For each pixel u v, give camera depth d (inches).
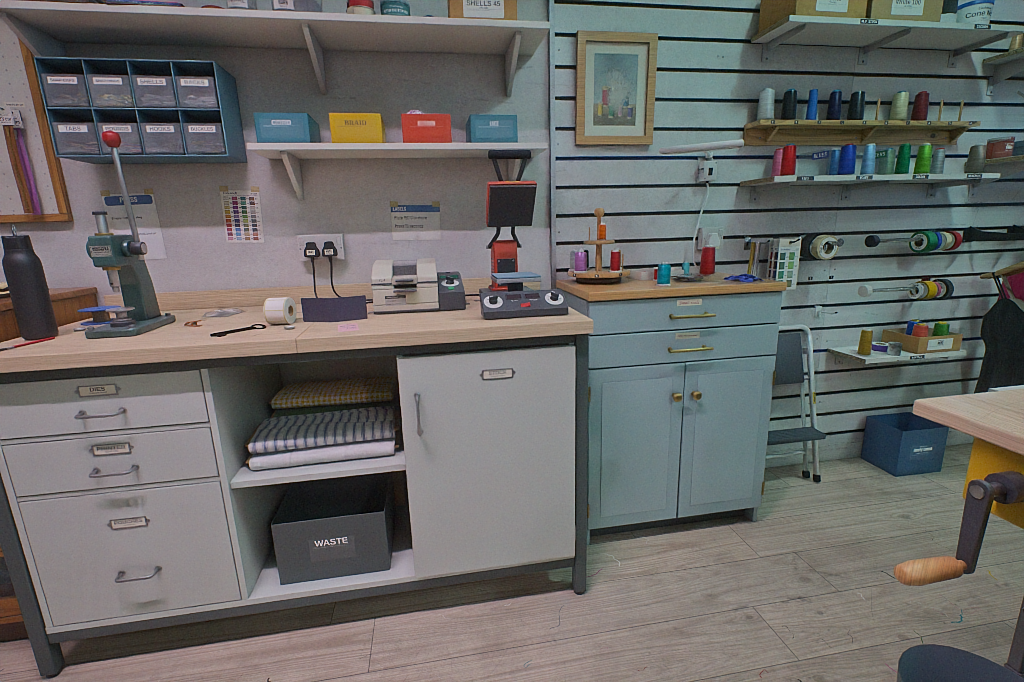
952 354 78.38
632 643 51.24
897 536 67.04
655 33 65.74
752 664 48.42
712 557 63.94
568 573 61.79
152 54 58.29
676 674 47.59
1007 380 79.53
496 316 51.08
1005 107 78.89
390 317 54.20
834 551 64.41
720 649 50.21
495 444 51.29
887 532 67.95
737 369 64.09
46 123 57.24
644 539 67.97
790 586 58.52
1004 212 83.32
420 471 50.50
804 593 57.36
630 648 50.64
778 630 52.32
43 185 58.64
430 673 48.46
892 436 82.35
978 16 68.69
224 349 43.98
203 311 62.36
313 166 63.96
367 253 67.53
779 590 57.94
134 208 61.42
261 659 50.62
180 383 45.20
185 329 50.74
